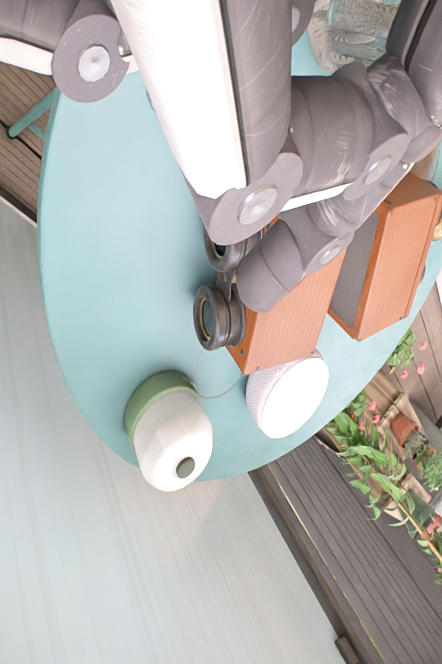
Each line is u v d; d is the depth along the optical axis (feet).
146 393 1.171
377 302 1.269
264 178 0.186
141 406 1.156
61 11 0.205
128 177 0.887
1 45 0.198
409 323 1.940
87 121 0.787
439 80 0.214
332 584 2.658
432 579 6.452
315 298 1.090
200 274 1.122
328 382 1.790
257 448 1.742
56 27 0.207
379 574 3.914
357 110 0.222
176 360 1.233
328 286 1.095
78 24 0.210
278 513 2.670
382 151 0.239
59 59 0.220
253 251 0.381
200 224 1.044
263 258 0.369
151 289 1.061
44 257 0.875
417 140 0.256
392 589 3.792
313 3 0.286
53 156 0.785
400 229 1.146
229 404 1.484
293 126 0.195
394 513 6.207
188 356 1.252
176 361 1.235
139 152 0.873
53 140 0.773
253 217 0.207
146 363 1.175
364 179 0.257
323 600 2.312
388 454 6.092
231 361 1.372
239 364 1.098
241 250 0.921
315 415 1.875
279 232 0.357
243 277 0.384
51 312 0.943
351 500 5.287
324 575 2.710
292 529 2.627
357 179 0.253
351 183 0.251
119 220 0.924
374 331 1.347
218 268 0.956
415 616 3.844
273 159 0.175
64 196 0.834
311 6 0.287
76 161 0.813
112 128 0.819
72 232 0.880
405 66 0.229
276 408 1.394
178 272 1.080
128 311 1.056
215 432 1.522
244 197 0.190
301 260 0.352
